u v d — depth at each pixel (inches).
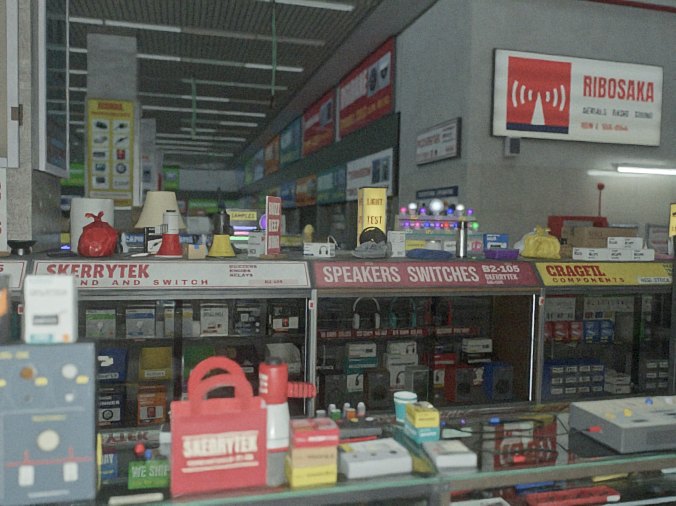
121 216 411.12
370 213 149.13
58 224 149.71
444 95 323.02
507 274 128.66
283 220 327.19
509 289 126.47
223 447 55.24
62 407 51.87
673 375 86.70
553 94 304.15
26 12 120.08
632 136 318.00
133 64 407.70
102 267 108.28
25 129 121.21
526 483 61.83
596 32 311.44
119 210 410.57
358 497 56.81
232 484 55.72
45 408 51.52
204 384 53.24
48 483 51.92
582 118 309.38
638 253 144.11
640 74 317.14
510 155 297.62
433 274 124.16
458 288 123.35
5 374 50.55
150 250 122.99
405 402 74.05
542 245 141.34
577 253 142.95
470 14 294.67
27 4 120.04
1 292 50.61
